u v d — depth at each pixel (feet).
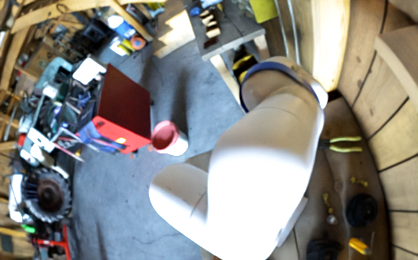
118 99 5.459
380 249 0.859
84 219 7.894
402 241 0.562
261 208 0.312
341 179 1.492
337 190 1.471
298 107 0.452
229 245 0.412
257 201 0.311
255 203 0.314
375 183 1.224
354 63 1.188
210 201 0.416
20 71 11.195
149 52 9.798
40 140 7.693
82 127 4.714
